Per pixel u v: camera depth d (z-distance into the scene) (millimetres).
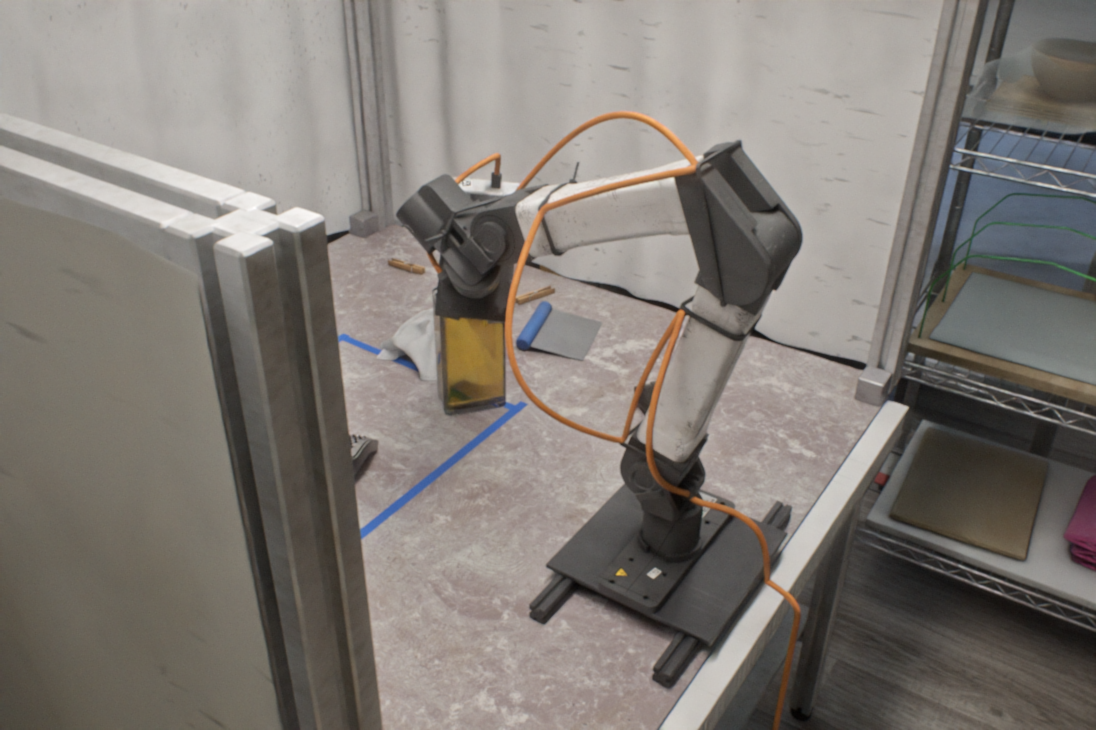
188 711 496
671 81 1463
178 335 343
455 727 934
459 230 1016
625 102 1521
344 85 1747
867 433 1344
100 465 423
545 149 1633
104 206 366
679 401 976
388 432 1326
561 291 1669
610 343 1529
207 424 357
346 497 422
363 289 1666
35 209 362
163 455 396
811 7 1296
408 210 1035
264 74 1587
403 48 1702
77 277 369
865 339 1474
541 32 1539
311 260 361
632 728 935
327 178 1797
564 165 1616
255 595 393
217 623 433
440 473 1254
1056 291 1921
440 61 1688
